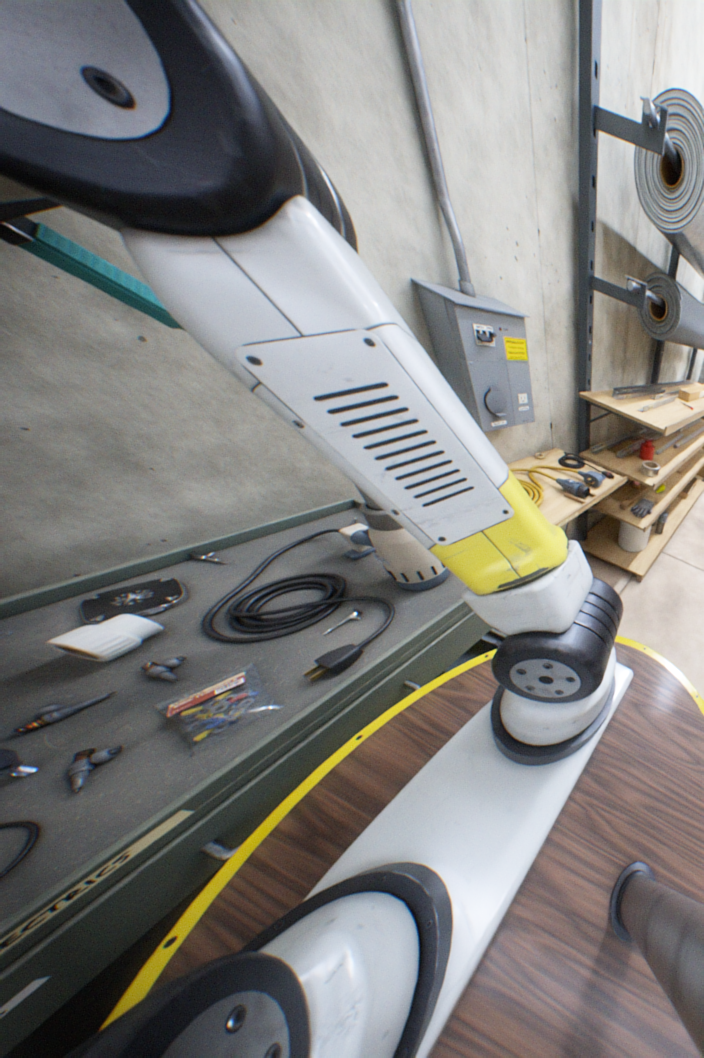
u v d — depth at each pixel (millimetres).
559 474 1090
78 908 242
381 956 188
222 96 100
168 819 271
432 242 601
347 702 389
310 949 174
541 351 974
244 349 124
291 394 136
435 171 550
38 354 326
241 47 359
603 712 386
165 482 431
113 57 89
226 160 105
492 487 199
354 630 445
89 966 260
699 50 1086
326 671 392
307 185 130
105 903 253
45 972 237
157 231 108
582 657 265
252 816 334
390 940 198
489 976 250
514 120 646
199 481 458
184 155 100
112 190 96
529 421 929
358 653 415
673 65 1000
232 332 122
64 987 250
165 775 295
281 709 356
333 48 415
